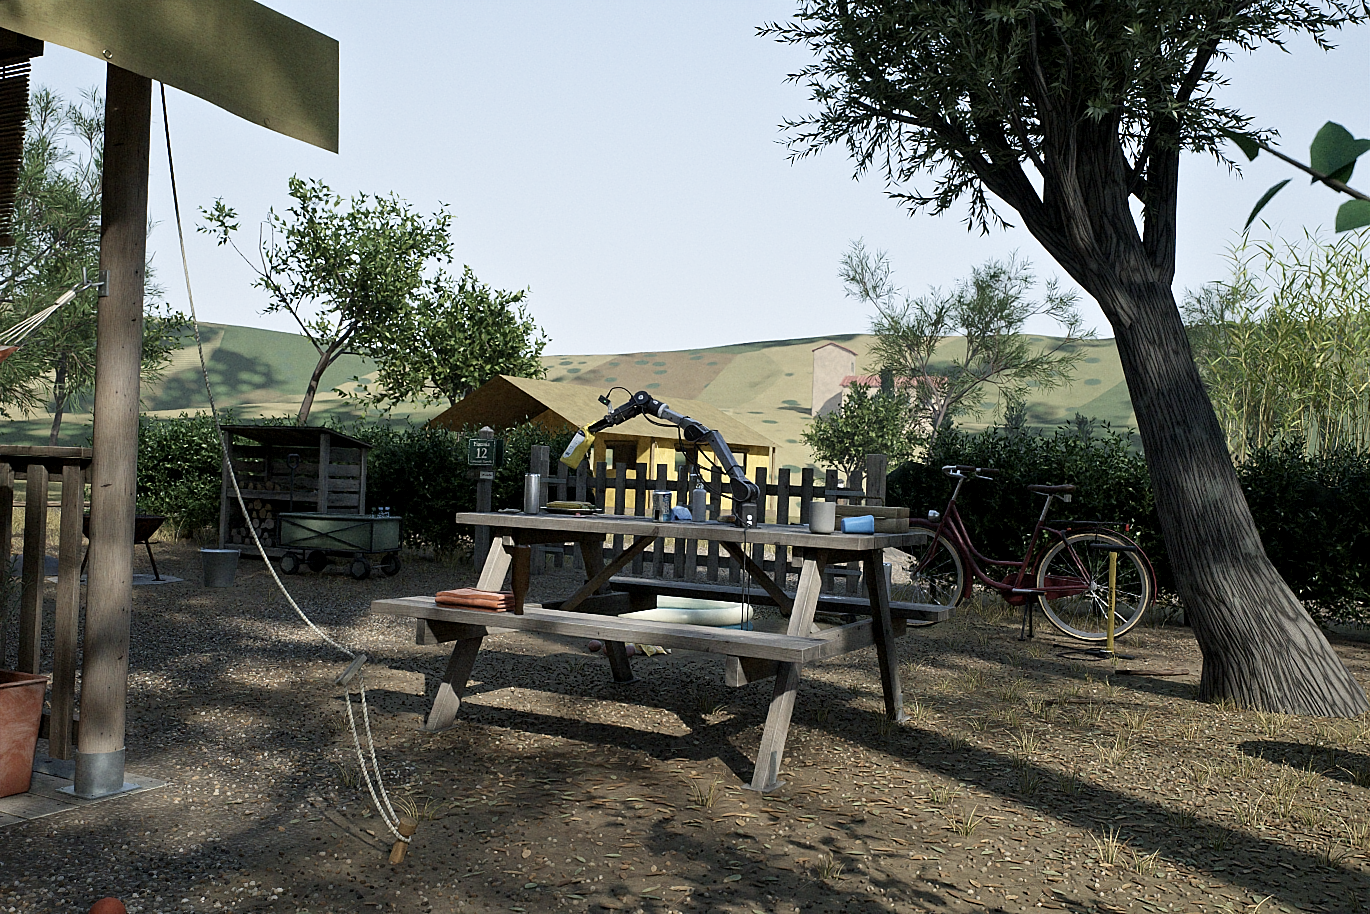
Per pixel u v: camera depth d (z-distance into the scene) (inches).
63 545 127.04
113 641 124.07
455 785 131.42
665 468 381.65
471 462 408.11
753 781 135.85
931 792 137.30
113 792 123.86
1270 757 164.16
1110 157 219.07
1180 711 193.34
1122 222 218.98
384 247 1436.45
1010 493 353.31
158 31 112.96
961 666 236.18
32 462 129.99
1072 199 212.26
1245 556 202.77
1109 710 194.12
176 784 128.50
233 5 120.68
